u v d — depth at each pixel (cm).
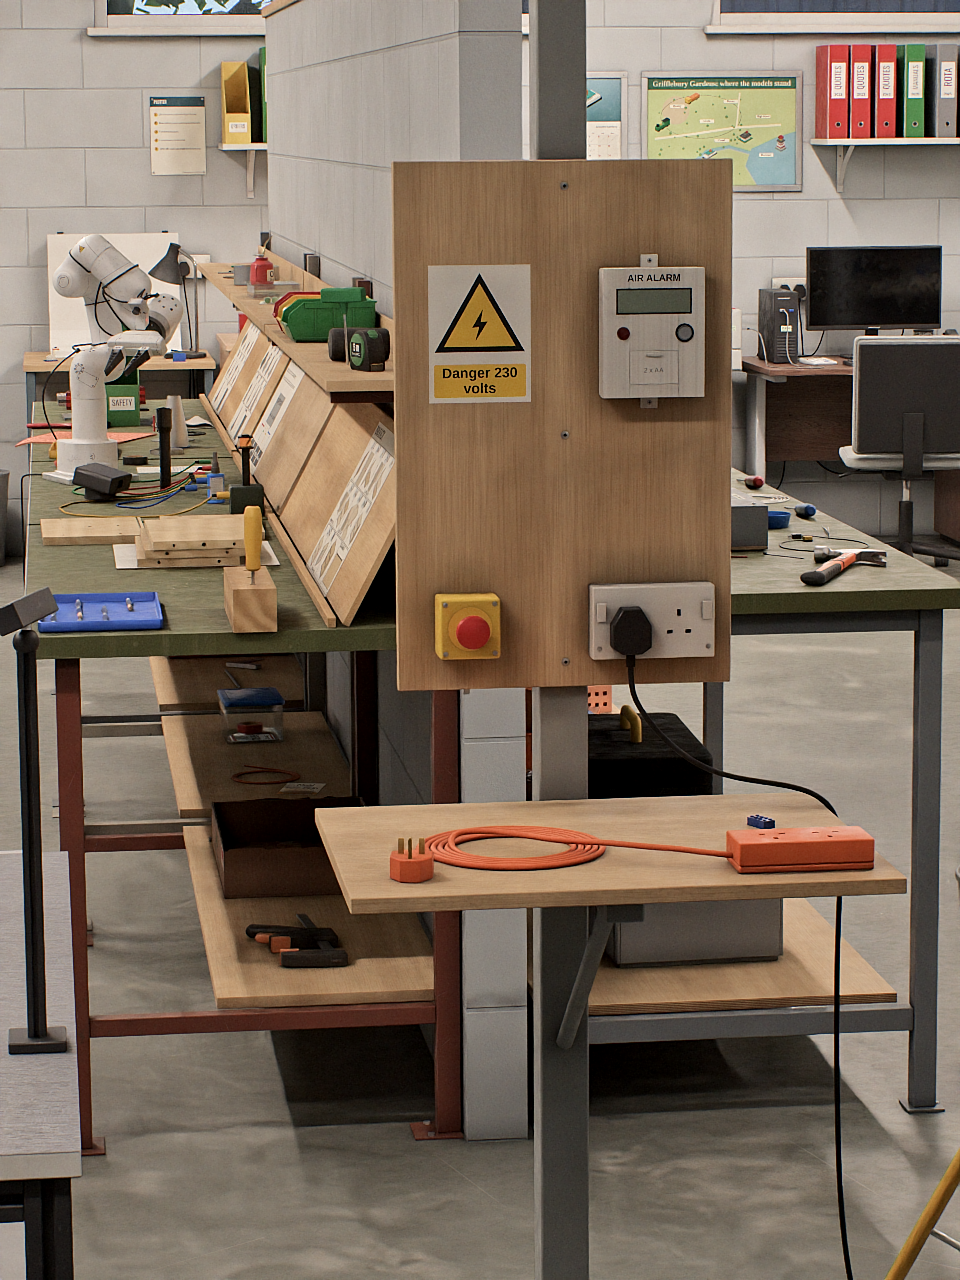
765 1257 488.4
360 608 552.9
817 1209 509.8
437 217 381.7
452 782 539.6
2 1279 413.6
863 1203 512.5
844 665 1017.7
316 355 580.9
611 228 384.5
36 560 616.8
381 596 566.7
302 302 623.0
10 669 1021.4
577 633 391.4
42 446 835.7
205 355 1233.2
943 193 1313.8
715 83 1294.7
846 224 1310.6
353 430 631.2
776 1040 603.6
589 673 392.3
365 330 542.6
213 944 579.5
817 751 879.4
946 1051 595.6
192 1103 567.3
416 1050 598.7
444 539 387.6
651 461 389.4
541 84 382.4
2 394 1278.0
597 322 386.0
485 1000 540.9
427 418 385.1
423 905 347.3
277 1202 514.9
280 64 907.0
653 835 375.6
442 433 385.6
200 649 527.8
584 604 391.0
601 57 1287.9
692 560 391.8
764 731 908.7
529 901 348.7
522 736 534.8
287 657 890.4
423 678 389.8
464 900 347.8
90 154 1268.2
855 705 948.0
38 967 341.3
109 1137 548.6
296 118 854.6
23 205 1267.9
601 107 1290.4
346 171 716.1
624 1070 585.2
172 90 1268.5
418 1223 504.6
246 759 747.9
